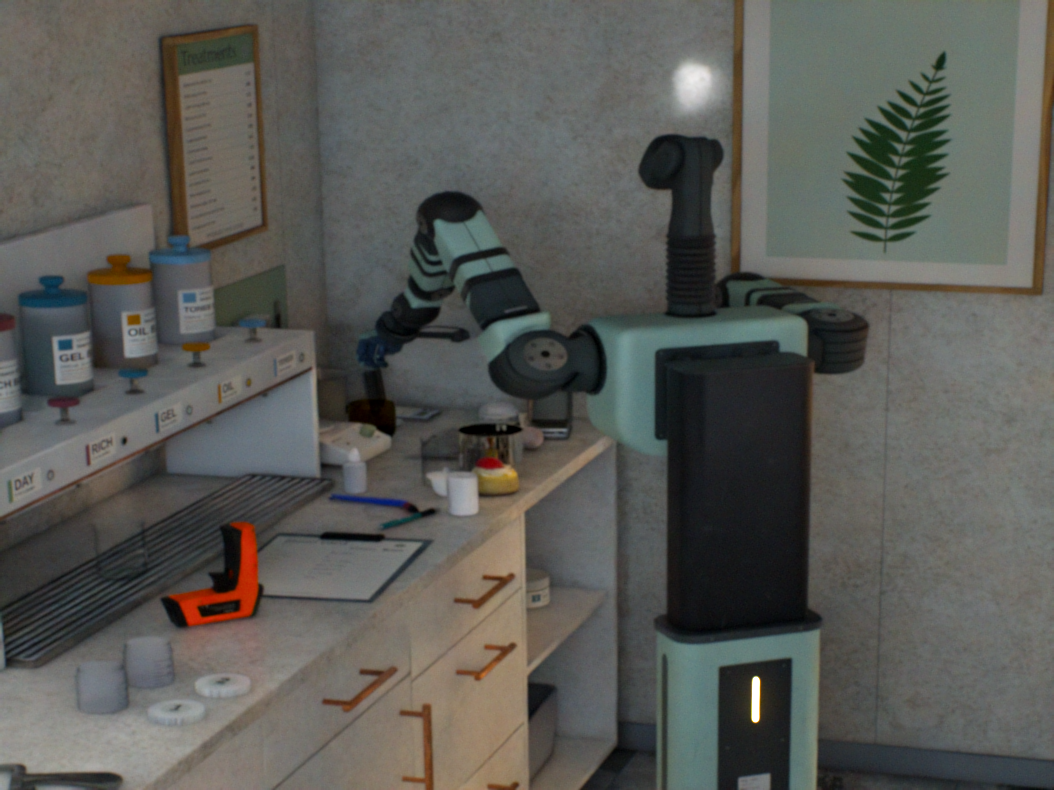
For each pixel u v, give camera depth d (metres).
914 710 4.637
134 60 3.868
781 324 3.339
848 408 4.481
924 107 4.252
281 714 3.055
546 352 3.302
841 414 4.489
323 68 4.553
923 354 4.409
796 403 3.251
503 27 4.432
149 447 3.371
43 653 3.077
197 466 4.010
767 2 4.269
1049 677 4.541
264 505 3.783
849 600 4.602
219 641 3.154
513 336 3.311
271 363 3.741
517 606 3.945
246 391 3.663
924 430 4.455
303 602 3.318
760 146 4.355
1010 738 4.601
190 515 3.728
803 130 4.324
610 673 4.556
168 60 3.946
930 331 4.392
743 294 3.661
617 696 4.803
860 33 4.241
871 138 4.295
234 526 3.224
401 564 3.485
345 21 4.512
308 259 4.601
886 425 4.472
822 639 4.643
